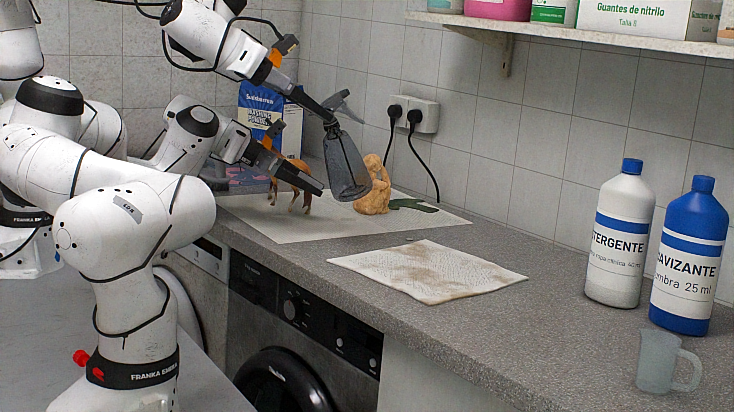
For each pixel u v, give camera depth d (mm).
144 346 1164
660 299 1463
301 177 1879
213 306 2080
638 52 1762
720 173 1646
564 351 1336
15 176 1211
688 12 1406
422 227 1966
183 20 1506
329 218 1976
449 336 1357
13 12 1721
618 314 1517
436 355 1345
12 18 1721
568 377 1245
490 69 2090
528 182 2029
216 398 1378
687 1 1406
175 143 1691
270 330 1877
